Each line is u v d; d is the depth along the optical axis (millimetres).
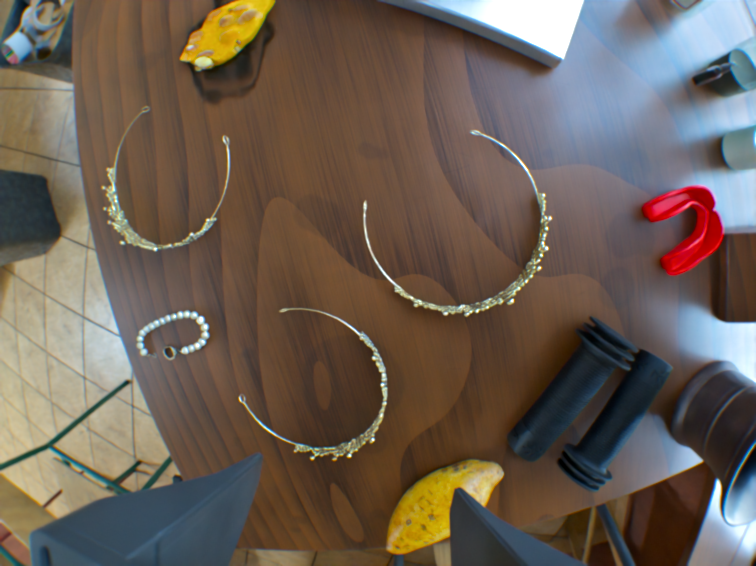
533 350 253
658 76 210
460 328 256
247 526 311
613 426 223
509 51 222
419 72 232
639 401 217
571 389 219
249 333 274
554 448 263
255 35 237
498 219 242
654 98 214
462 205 243
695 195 211
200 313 276
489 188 239
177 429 299
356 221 252
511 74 225
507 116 230
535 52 210
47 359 1237
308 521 300
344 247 256
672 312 237
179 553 56
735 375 212
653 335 241
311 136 246
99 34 249
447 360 261
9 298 1225
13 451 1448
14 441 1422
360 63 235
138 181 265
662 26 202
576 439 260
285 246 260
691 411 227
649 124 218
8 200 872
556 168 232
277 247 261
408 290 256
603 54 214
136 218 270
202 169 258
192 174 259
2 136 1105
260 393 281
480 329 255
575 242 238
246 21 227
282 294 266
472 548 88
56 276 1156
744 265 205
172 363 287
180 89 250
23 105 1067
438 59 229
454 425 268
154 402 297
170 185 263
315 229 256
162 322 276
